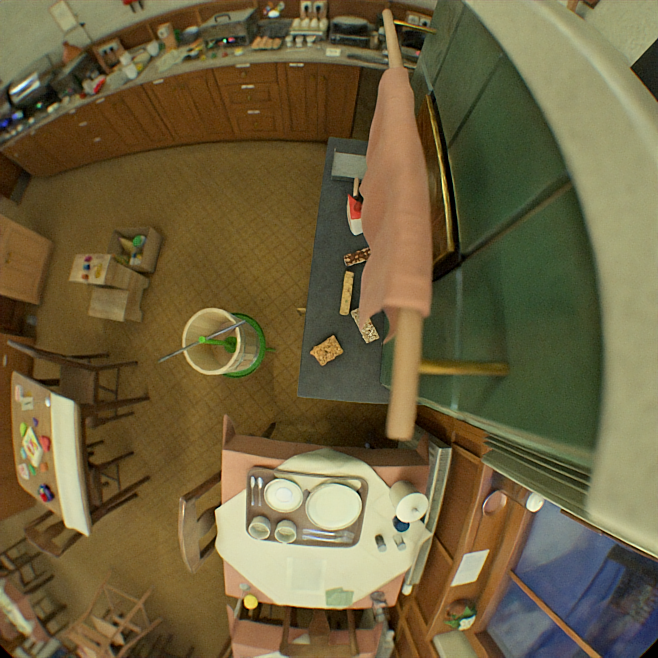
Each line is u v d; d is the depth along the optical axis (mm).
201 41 1124
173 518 1392
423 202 213
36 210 1774
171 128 1603
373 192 295
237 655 599
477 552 627
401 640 721
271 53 1080
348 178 774
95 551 1224
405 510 682
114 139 1571
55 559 1094
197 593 1255
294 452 915
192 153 1884
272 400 1587
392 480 834
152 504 1399
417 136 232
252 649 621
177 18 977
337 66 1138
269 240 1758
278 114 1566
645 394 54
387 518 804
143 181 1829
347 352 700
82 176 1847
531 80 111
